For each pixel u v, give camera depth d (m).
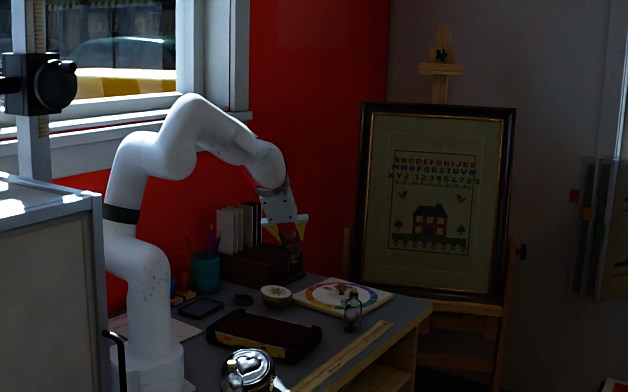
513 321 2.543
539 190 2.402
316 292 1.707
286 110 2.097
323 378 1.290
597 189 1.914
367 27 2.464
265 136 2.023
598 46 2.199
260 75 1.957
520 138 2.408
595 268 1.984
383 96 2.656
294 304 1.668
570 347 2.433
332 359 1.370
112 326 1.490
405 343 1.735
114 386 1.193
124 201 1.243
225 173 1.887
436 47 2.135
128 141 1.223
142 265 1.154
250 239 1.877
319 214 2.364
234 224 1.813
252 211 1.857
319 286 1.755
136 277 1.156
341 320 1.578
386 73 2.650
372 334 1.493
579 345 2.412
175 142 1.158
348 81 2.401
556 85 2.302
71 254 0.779
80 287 0.798
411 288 2.163
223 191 1.892
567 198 2.350
